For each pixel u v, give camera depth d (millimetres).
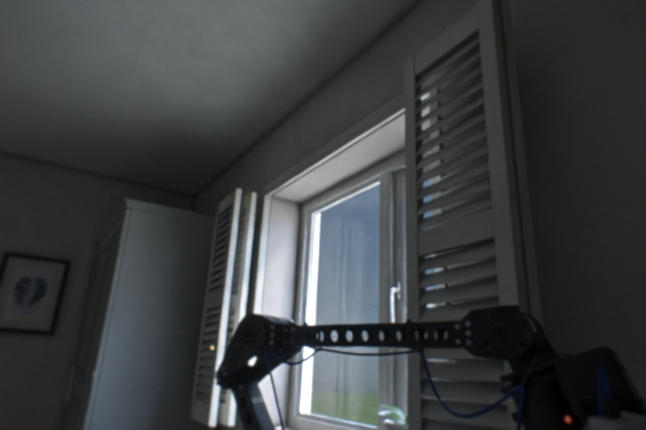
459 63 1194
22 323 2789
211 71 2060
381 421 1591
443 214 1058
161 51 1941
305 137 2167
